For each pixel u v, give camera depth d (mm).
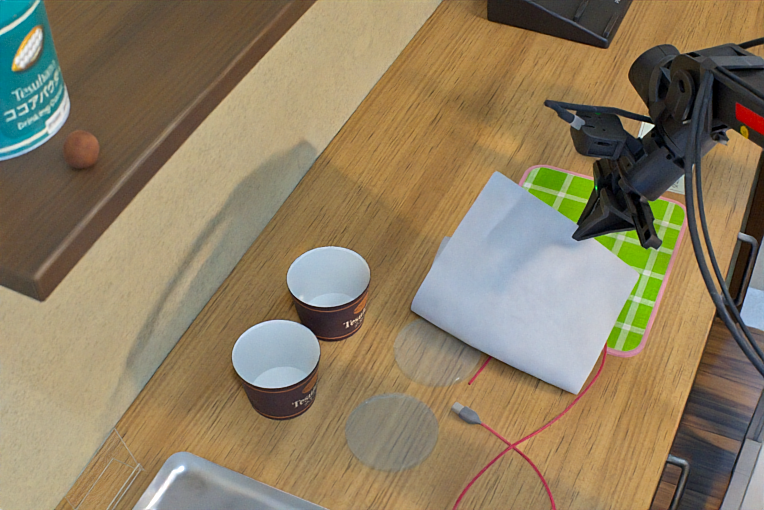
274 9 752
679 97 975
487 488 1054
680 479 1168
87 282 1008
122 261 1056
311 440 1104
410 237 1311
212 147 1161
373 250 1298
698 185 820
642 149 1045
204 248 1210
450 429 1108
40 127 648
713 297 775
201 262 1213
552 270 1137
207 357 1189
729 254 1269
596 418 1108
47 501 1038
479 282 1150
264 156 1284
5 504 967
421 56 1583
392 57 1574
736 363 2215
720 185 1359
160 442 1107
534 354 1128
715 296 774
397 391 1146
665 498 1989
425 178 1387
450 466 1075
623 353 1163
